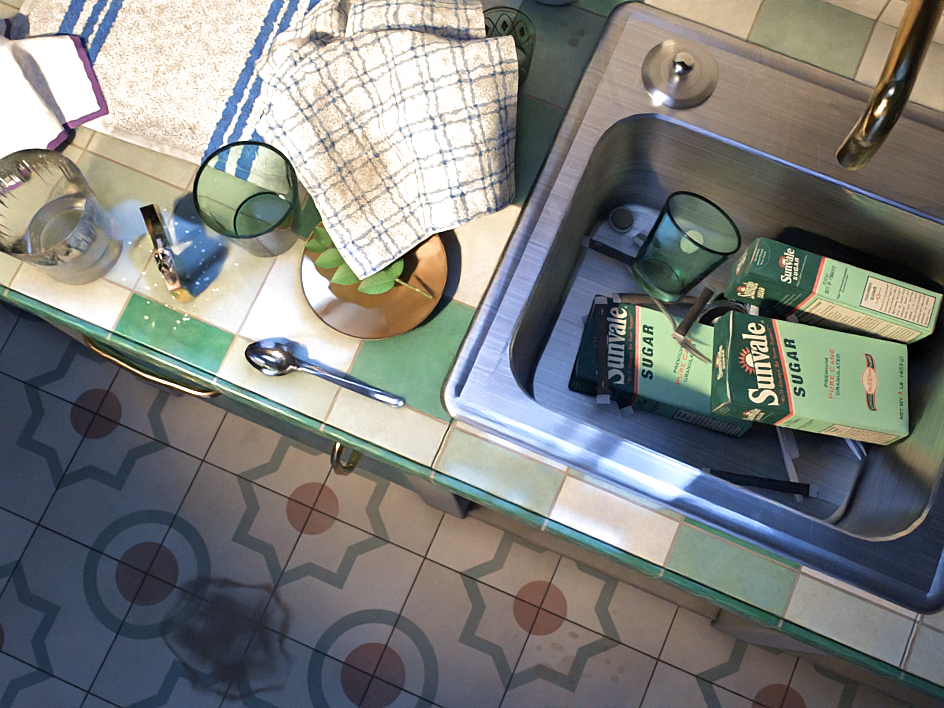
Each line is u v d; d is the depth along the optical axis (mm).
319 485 1722
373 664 1656
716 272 1074
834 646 826
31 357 1779
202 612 1678
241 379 882
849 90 930
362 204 869
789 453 1014
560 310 1067
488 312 888
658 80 928
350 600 1679
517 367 948
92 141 934
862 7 939
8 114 932
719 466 1029
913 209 905
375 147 867
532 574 1684
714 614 1616
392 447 867
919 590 831
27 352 1781
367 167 866
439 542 1698
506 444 866
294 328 892
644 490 852
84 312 898
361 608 1676
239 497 1719
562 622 1666
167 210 918
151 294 901
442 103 821
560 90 938
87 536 1709
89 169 928
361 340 888
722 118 927
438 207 839
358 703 1643
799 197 957
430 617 1671
